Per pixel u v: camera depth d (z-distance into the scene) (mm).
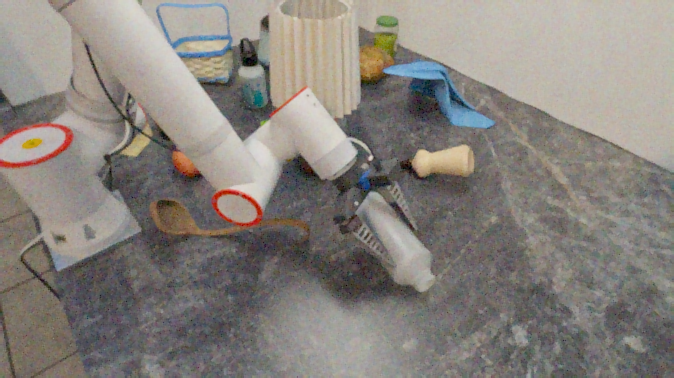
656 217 854
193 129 483
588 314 672
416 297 683
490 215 839
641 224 836
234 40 1426
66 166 612
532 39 1098
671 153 959
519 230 810
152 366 580
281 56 695
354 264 731
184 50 1227
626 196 901
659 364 611
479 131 1078
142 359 587
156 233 767
